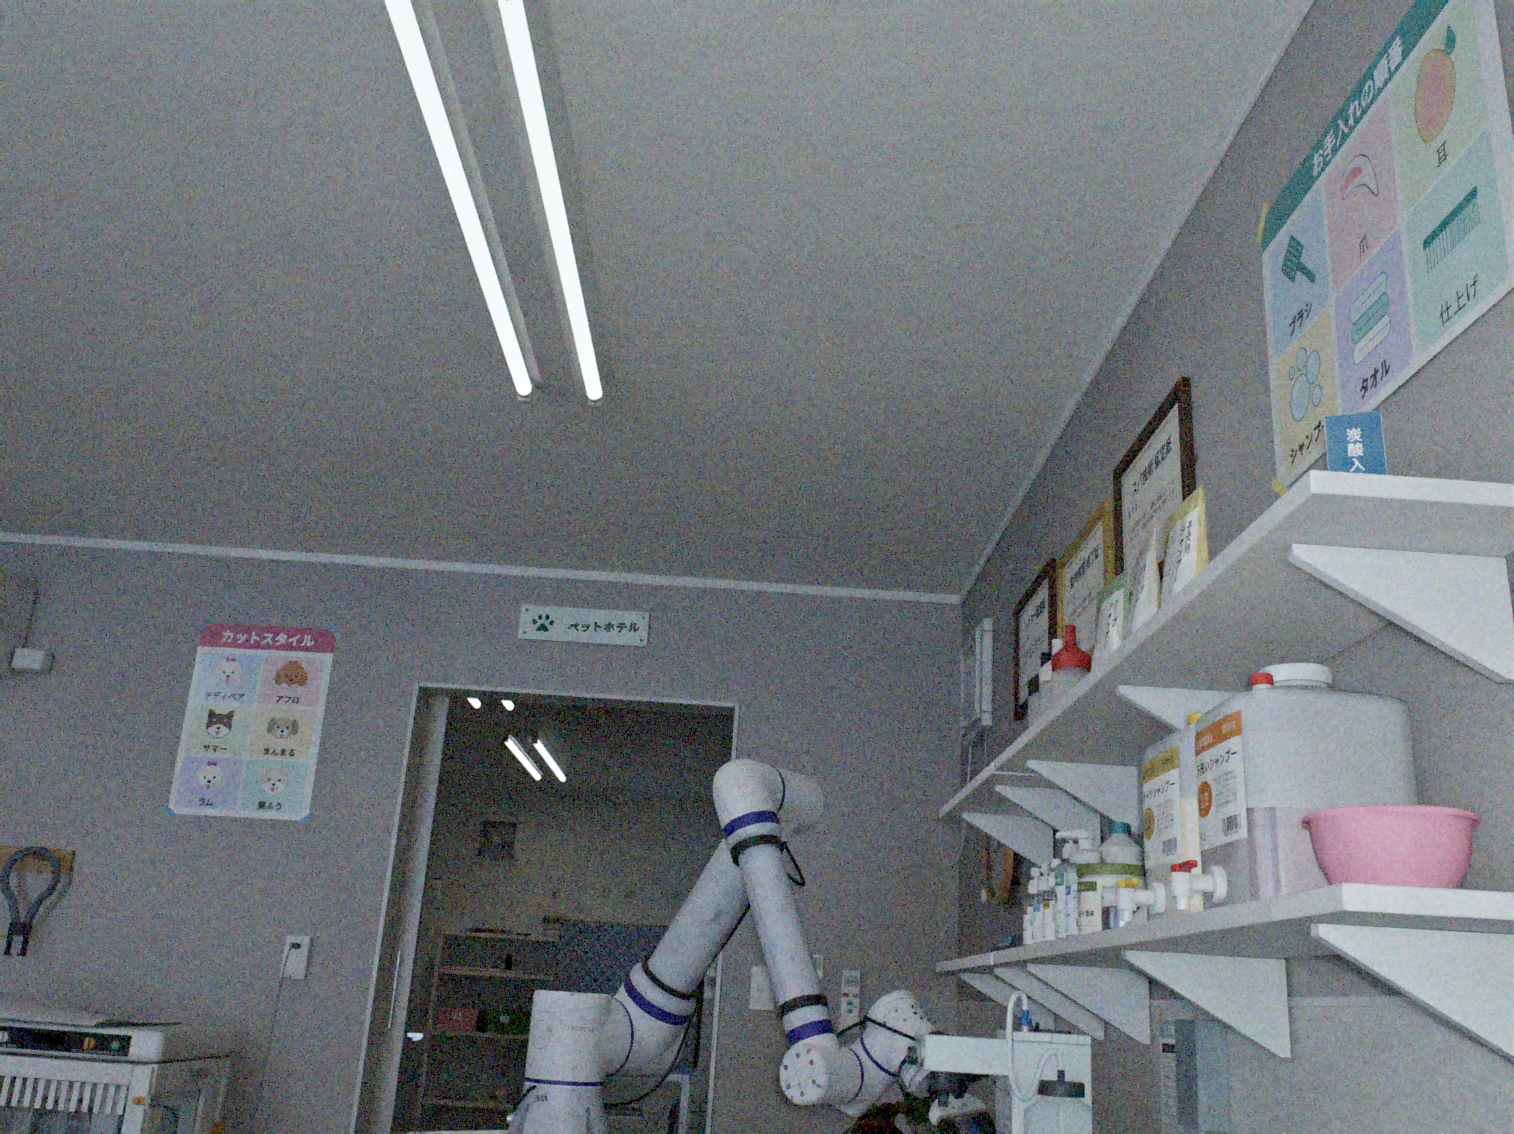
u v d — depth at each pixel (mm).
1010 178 2075
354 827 3862
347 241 2369
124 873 3801
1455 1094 1162
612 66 1880
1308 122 1637
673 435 3100
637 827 8320
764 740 3979
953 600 4125
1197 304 2027
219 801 3871
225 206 2282
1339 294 1510
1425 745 1258
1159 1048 1972
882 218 2202
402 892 3943
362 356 2804
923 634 4099
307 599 4082
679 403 2932
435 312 2602
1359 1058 1345
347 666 4017
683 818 8346
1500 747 1131
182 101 2010
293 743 3934
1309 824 1066
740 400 2899
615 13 1777
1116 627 1865
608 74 1897
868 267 2350
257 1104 3514
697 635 4079
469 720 6558
